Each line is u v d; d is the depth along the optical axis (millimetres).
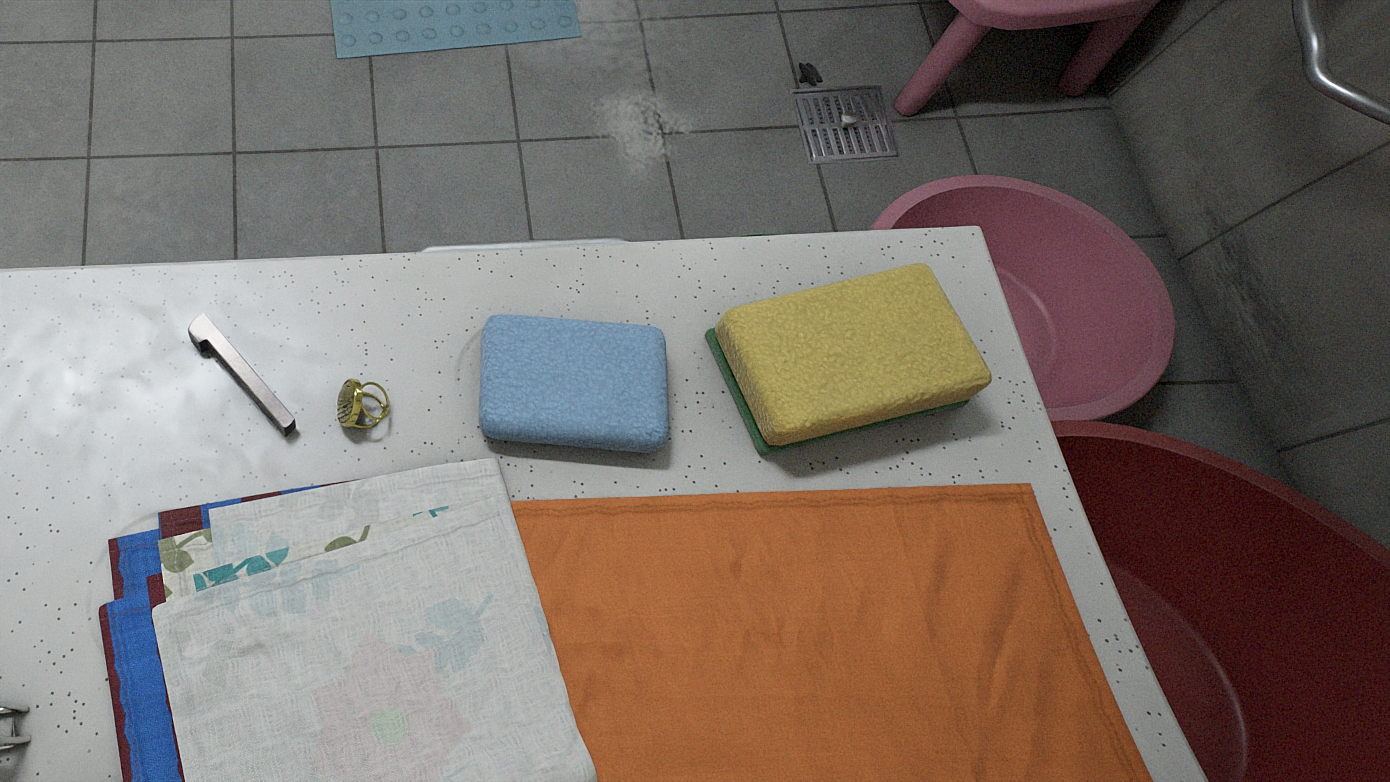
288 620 494
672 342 563
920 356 524
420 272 580
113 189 1506
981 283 579
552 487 530
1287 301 1337
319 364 557
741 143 1543
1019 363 560
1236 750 1223
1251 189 1372
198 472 532
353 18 1632
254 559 506
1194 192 1442
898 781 477
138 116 1558
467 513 514
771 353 524
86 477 531
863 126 1559
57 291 574
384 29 1623
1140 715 492
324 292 574
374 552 507
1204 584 1252
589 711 486
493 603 498
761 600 508
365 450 538
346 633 492
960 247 587
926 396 517
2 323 566
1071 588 514
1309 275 1315
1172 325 1318
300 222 1487
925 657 499
